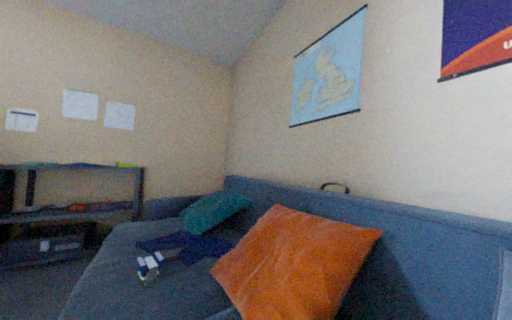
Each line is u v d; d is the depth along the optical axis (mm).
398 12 626
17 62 1235
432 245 366
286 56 1173
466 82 475
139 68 1596
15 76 1231
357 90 731
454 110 490
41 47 1291
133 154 1585
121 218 1550
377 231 445
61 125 1351
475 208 446
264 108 1367
